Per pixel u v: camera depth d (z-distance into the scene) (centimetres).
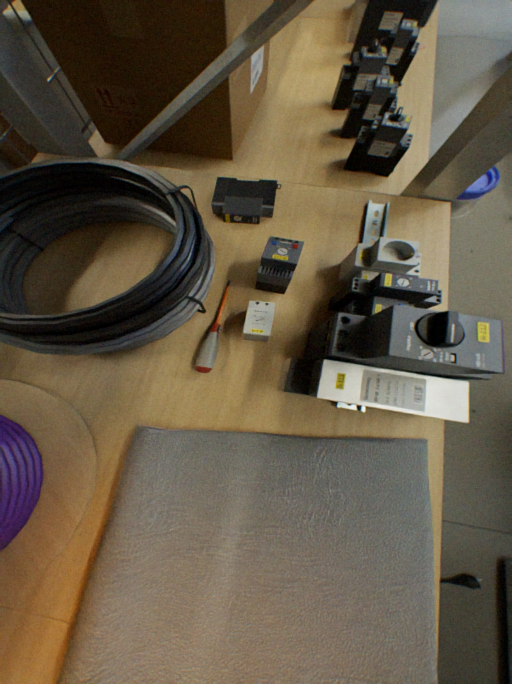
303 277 35.0
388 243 28.6
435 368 19.1
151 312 24.6
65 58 37.6
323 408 29.5
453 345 17.3
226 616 23.0
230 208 36.1
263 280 31.0
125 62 36.6
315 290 34.4
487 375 20.2
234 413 29.4
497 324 17.6
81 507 25.6
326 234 37.2
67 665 20.7
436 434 28.6
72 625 23.6
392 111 45.4
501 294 118.2
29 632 23.5
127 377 30.8
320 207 38.8
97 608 21.2
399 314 17.8
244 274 35.2
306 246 36.6
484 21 188.8
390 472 26.5
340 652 22.2
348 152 50.5
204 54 33.9
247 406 29.7
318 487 26.1
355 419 29.1
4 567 24.1
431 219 38.0
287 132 52.4
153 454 24.9
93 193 34.0
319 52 61.0
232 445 27.2
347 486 26.1
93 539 25.7
